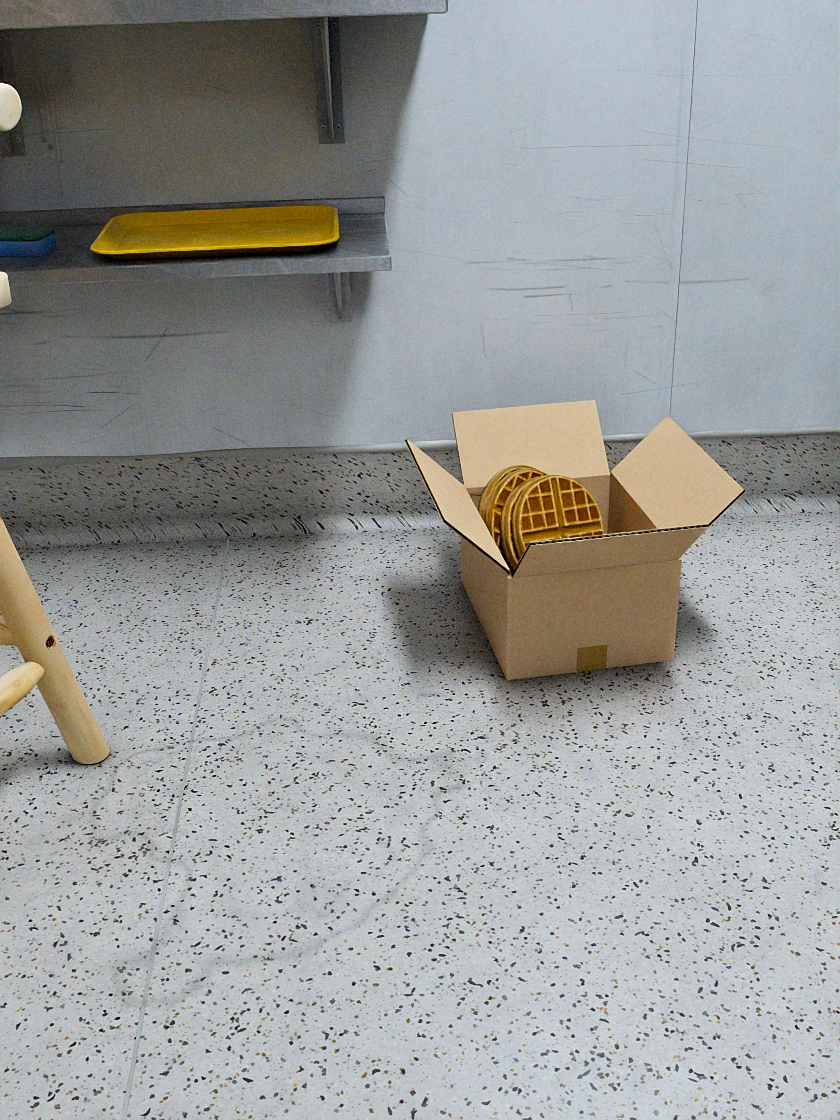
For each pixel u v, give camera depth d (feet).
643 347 6.974
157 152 6.347
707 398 7.136
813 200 6.644
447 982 4.187
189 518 7.288
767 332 6.973
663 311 6.885
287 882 4.646
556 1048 3.926
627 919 4.432
